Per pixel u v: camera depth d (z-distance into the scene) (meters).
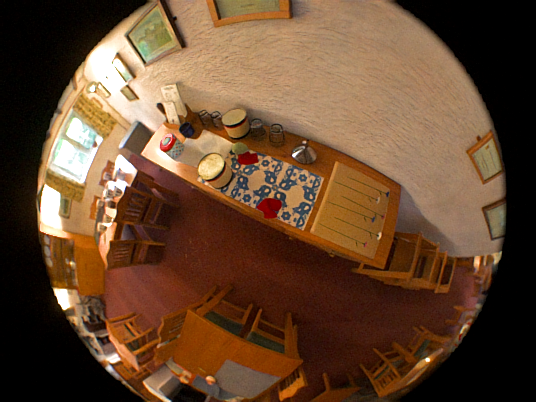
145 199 1.066
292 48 0.261
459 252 0.502
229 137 0.705
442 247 0.721
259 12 0.134
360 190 0.580
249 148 0.674
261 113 0.633
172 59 0.345
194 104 0.723
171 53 0.303
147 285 1.342
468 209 0.238
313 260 1.328
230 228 1.472
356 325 1.065
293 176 0.619
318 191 0.594
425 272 0.690
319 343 1.054
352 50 0.189
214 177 0.516
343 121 0.464
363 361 0.830
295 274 1.308
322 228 0.556
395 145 0.405
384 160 0.514
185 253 1.435
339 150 0.636
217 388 0.374
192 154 0.701
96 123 0.821
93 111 0.617
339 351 0.975
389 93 0.247
